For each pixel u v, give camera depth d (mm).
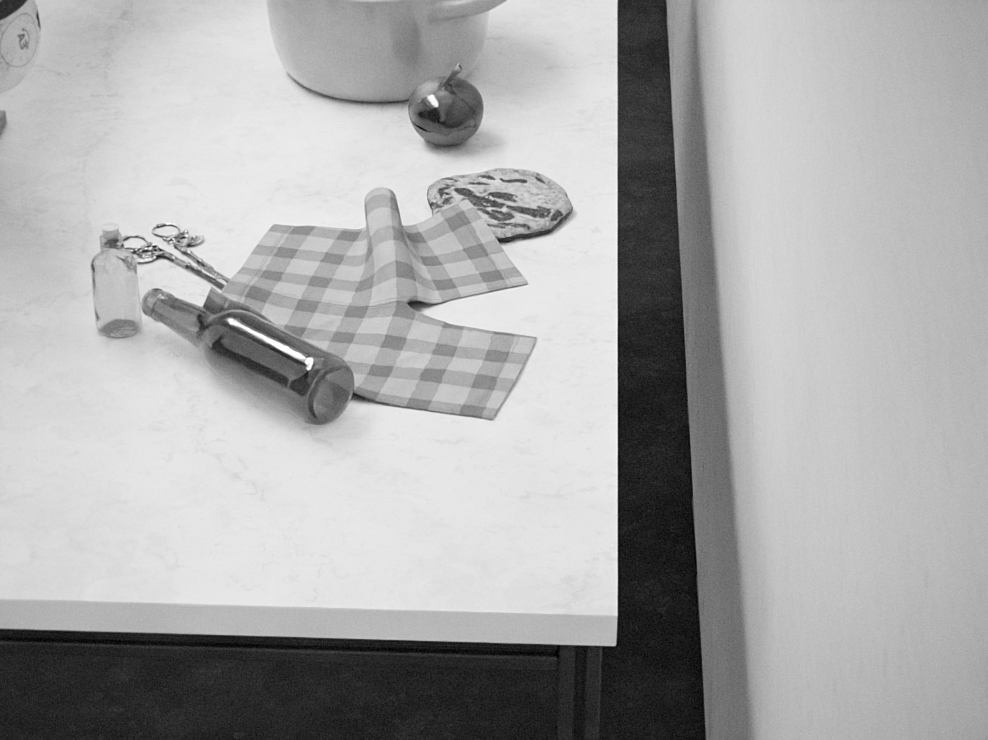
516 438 1913
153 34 2596
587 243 2191
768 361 1798
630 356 3454
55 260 2163
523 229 2194
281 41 2443
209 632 1740
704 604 2565
